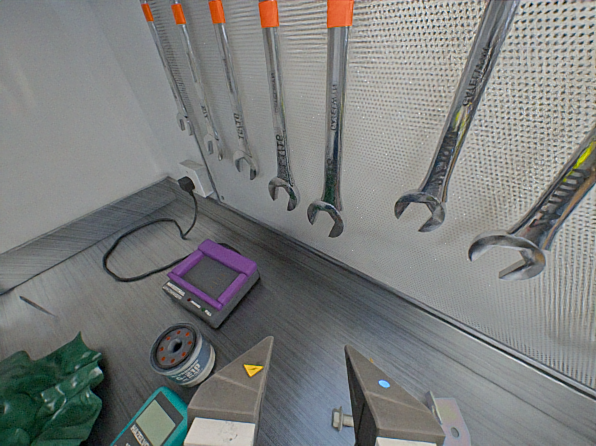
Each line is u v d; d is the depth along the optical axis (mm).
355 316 466
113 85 601
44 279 593
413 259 321
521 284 249
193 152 589
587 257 200
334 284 499
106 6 457
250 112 353
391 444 83
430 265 309
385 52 218
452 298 339
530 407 343
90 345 456
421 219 296
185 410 341
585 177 144
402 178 263
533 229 175
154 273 585
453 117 169
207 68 355
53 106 536
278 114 267
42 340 470
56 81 527
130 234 708
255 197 490
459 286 300
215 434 79
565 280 235
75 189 620
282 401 368
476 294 309
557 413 323
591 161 139
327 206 297
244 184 487
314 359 411
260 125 378
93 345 456
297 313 479
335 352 418
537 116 171
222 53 270
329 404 361
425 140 226
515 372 327
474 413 342
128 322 488
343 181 339
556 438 317
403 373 386
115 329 478
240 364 111
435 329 380
